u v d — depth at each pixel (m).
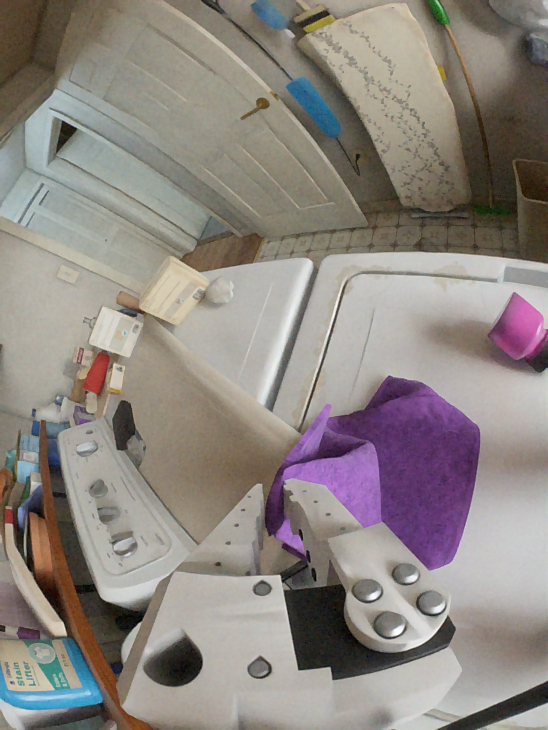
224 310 0.488
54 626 0.141
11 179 1.283
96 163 1.799
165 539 0.374
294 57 0.569
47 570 0.231
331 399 0.301
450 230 1.071
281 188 1.359
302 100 0.696
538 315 0.138
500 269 0.202
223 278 0.497
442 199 0.967
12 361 0.922
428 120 0.613
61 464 0.536
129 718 0.068
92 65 0.486
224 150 1.144
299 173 1.181
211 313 0.514
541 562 0.104
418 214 1.190
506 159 0.603
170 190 2.491
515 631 0.085
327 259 0.363
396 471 0.226
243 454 0.329
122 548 0.325
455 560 0.162
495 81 0.300
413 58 0.378
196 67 0.591
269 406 0.386
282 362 0.388
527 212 0.557
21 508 0.283
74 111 0.869
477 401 0.196
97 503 0.426
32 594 0.162
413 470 0.215
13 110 0.458
